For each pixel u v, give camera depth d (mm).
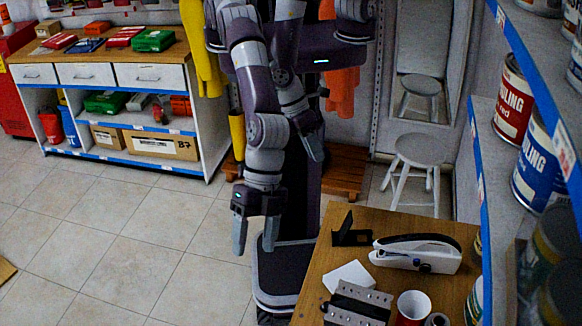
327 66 1190
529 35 514
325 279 1050
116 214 2686
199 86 2246
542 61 446
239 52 802
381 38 2223
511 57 718
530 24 551
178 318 2069
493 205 642
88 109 2874
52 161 3224
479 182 710
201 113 2528
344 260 1121
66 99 2754
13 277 2349
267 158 765
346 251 1143
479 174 721
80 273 2340
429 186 2490
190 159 2826
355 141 2777
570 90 388
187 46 2325
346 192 2622
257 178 767
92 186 2927
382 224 1200
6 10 2731
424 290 1011
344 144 2816
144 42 2299
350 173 2599
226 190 2752
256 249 2037
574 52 377
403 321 873
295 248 2014
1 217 2778
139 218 2638
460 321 923
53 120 3080
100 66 2438
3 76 3018
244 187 777
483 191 669
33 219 2729
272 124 747
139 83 2423
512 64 699
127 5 2452
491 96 1705
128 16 2709
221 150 2917
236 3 926
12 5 2997
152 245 2458
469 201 1969
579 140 318
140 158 2922
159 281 2256
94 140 3077
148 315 2097
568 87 394
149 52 2327
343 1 1112
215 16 989
